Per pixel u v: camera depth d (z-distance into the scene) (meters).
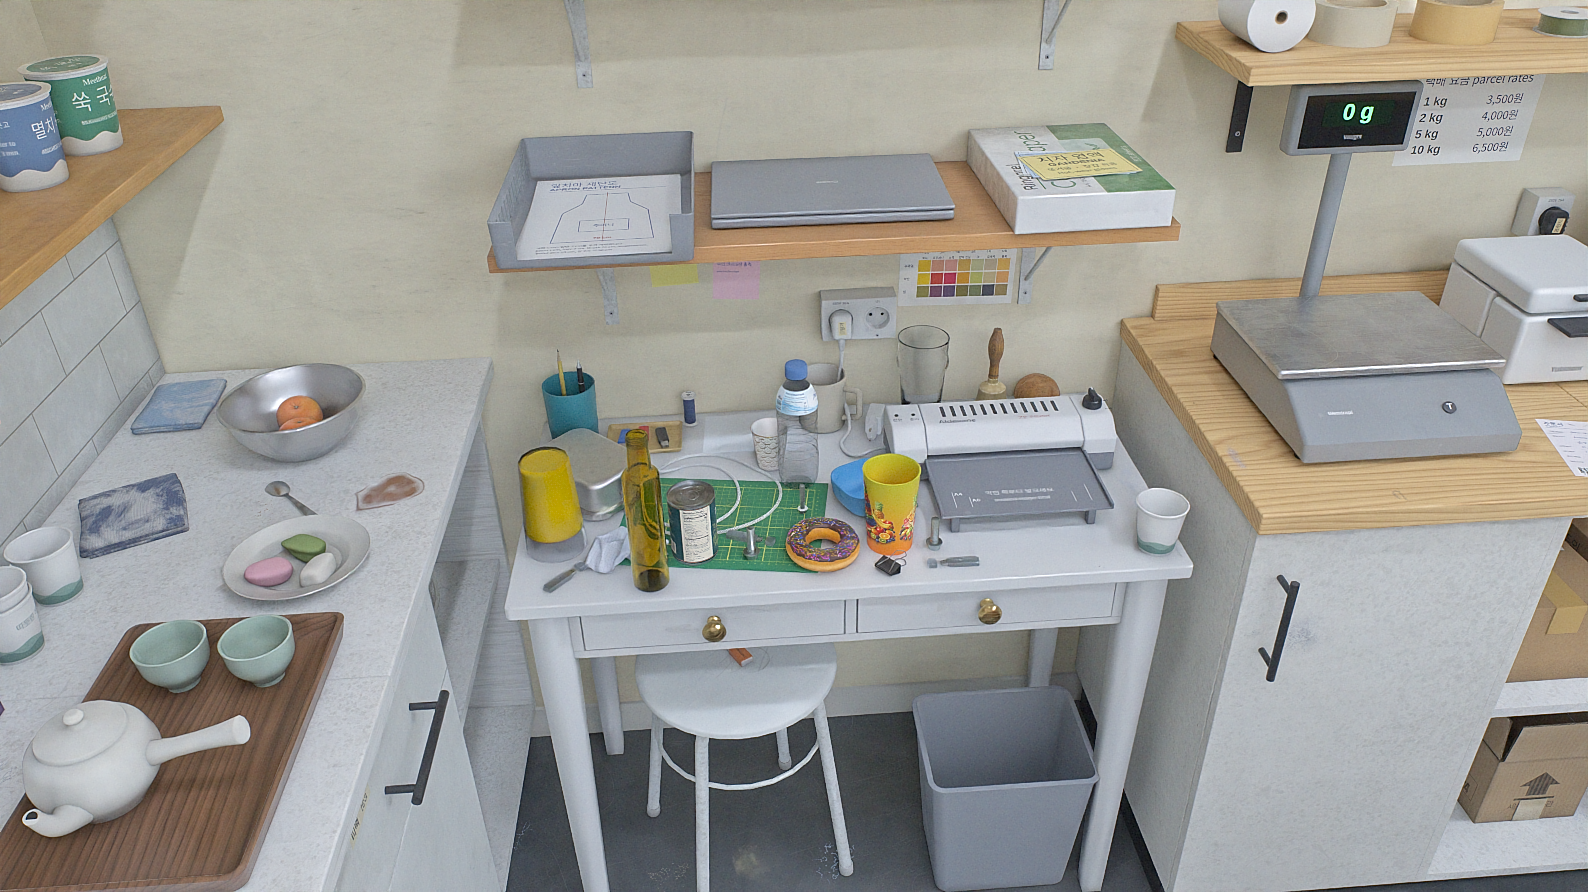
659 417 1.979
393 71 1.661
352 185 1.743
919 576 1.599
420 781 1.285
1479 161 1.849
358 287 1.829
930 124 1.758
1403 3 1.714
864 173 1.679
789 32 1.672
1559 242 1.783
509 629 2.184
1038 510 1.657
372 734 1.198
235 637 1.251
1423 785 1.789
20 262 1.165
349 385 1.708
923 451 1.760
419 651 1.447
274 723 1.201
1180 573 1.611
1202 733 1.718
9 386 1.468
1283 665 1.631
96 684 1.221
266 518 1.523
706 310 1.894
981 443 1.764
